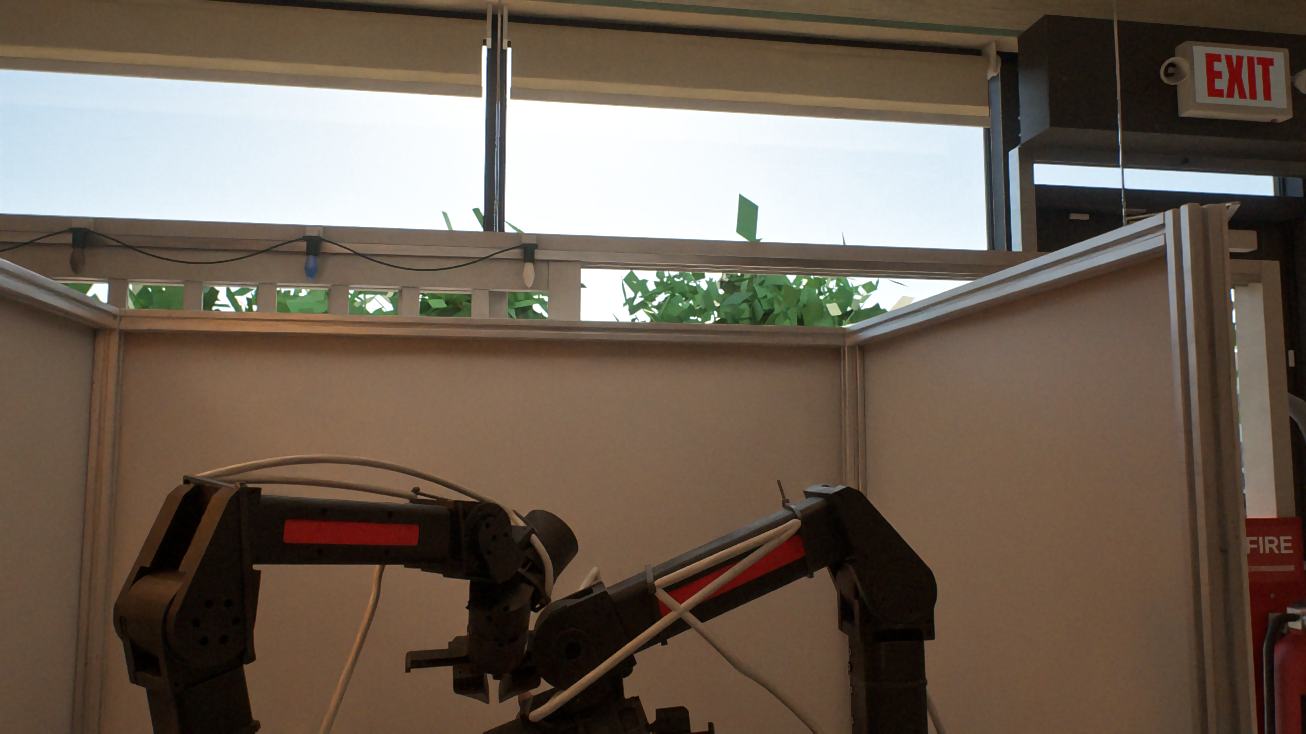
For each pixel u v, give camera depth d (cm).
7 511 111.3
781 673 151.2
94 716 130.8
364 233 157.8
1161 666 87.0
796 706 74.9
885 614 74.0
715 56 271.0
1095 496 96.7
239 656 67.2
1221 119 272.8
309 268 152.9
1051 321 104.7
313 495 141.4
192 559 64.1
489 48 266.4
